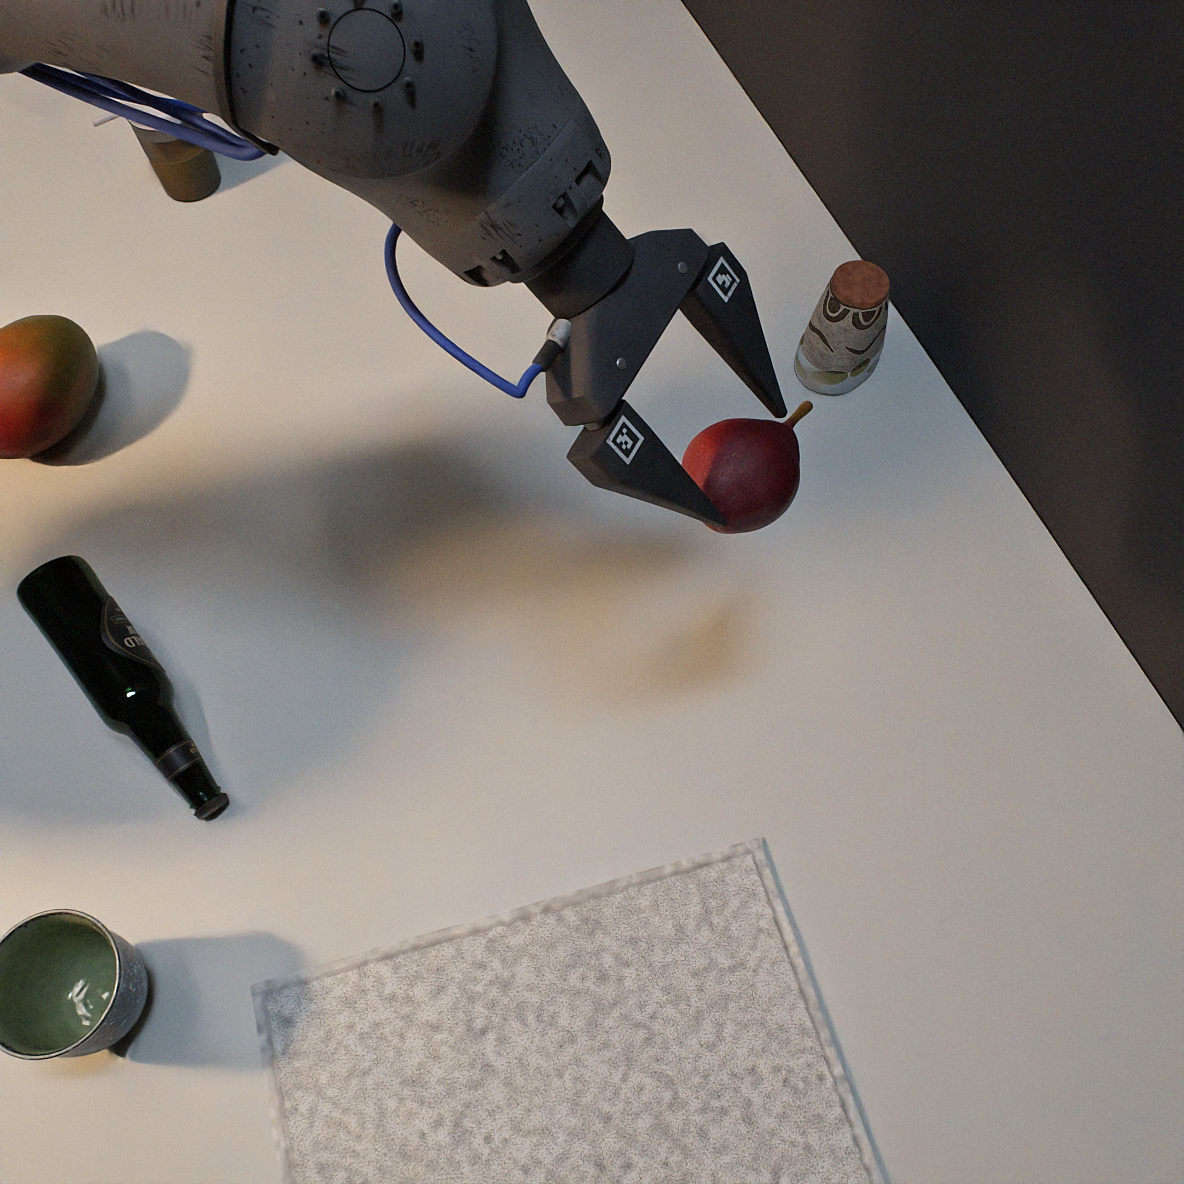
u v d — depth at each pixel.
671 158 1.152
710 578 0.920
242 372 1.021
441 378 1.017
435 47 0.391
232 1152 0.721
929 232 0.961
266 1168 0.717
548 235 0.479
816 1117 0.727
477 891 0.801
